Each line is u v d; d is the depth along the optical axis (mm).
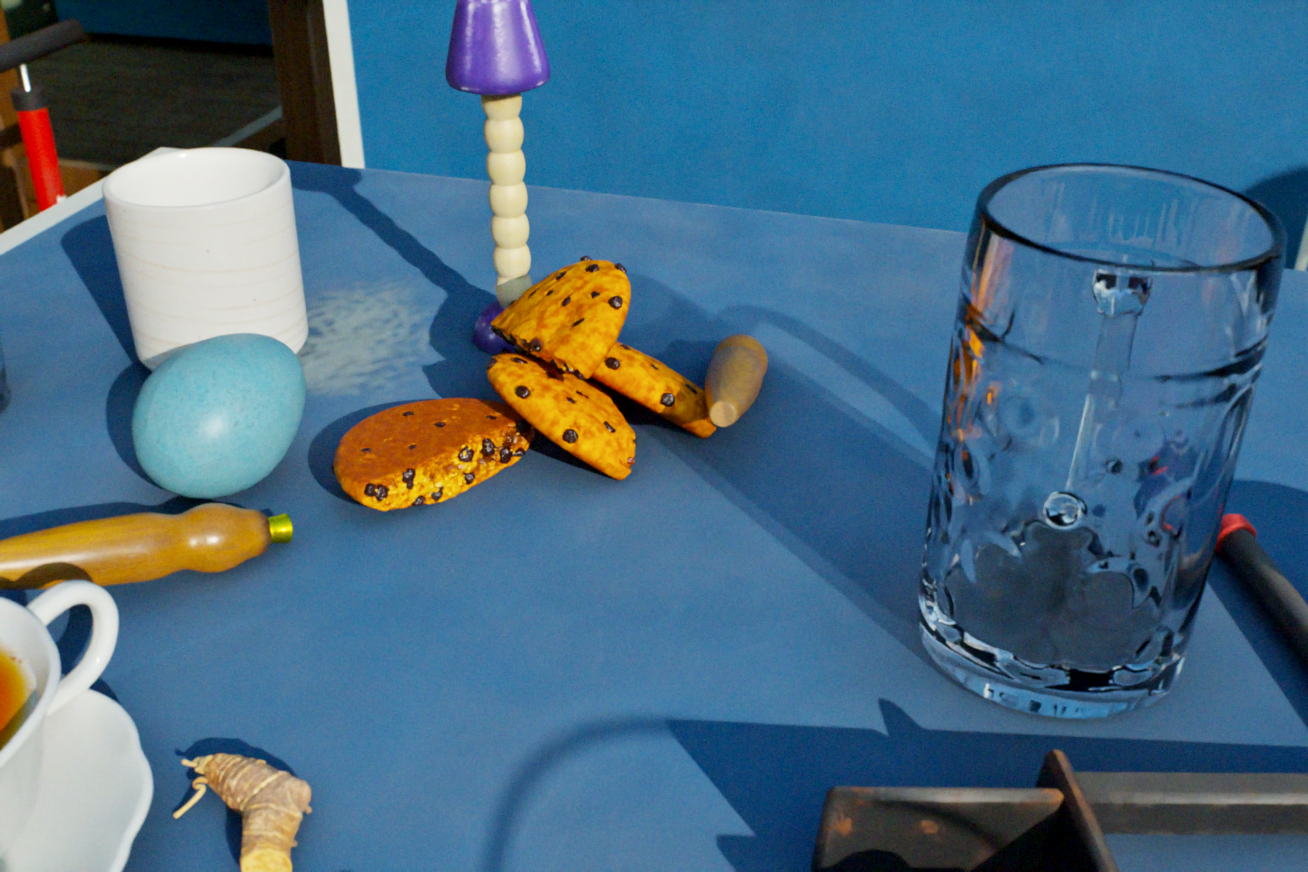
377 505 520
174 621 476
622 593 492
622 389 565
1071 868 354
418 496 533
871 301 709
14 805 350
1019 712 438
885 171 1036
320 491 549
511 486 553
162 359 607
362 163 1160
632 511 538
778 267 746
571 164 1106
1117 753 421
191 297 587
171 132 3387
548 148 1105
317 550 513
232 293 592
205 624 474
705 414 578
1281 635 472
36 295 711
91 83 3762
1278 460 573
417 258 755
